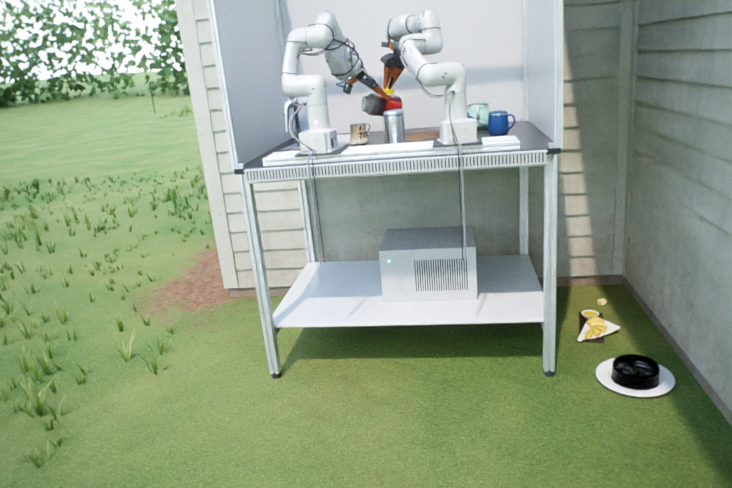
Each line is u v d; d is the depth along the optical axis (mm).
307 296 2683
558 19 1857
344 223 3143
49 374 2643
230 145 2143
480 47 2727
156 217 5541
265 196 3162
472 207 3028
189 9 2888
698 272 2066
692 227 2109
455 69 1992
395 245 2521
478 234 3065
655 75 2395
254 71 2448
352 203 3102
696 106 2015
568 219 2982
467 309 2390
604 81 2750
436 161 2025
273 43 2730
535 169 2918
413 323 2322
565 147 2864
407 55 2056
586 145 2847
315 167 2096
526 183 2847
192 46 2945
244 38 2342
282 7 2795
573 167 2890
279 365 2455
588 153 2865
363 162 2066
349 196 3096
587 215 2964
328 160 2121
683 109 2125
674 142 2254
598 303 2836
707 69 1912
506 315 2302
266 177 2131
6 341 3011
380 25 2759
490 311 2351
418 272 2473
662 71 2318
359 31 2781
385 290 2520
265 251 3268
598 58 2722
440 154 2057
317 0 2762
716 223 1900
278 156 2205
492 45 2716
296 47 2155
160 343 2782
